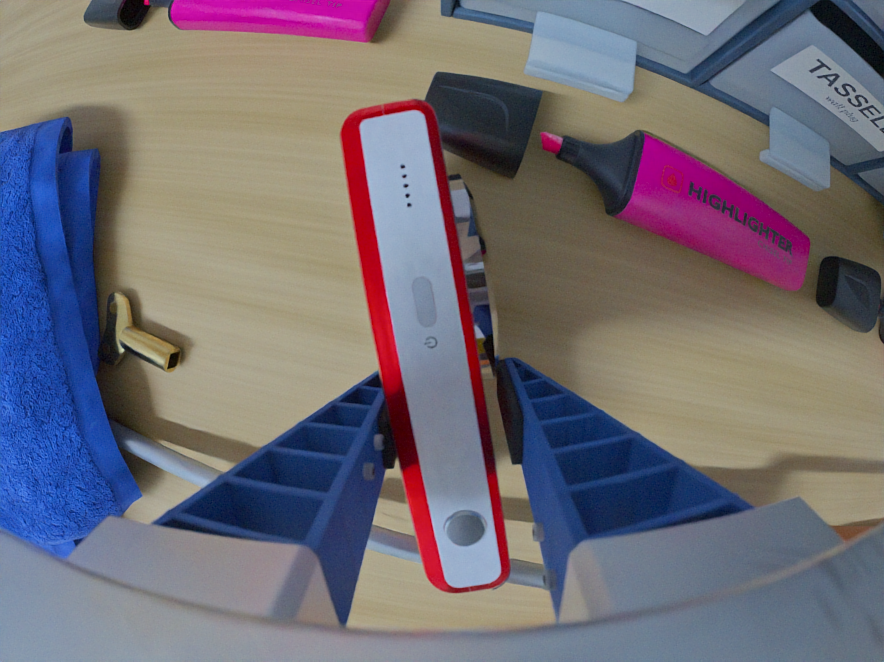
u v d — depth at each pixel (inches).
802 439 5.11
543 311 4.84
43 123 3.58
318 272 4.76
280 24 3.95
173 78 4.42
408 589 5.26
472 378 2.67
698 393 4.98
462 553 2.79
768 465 5.14
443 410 2.67
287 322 4.82
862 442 5.17
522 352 4.89
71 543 4.17
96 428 4.16
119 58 4.32
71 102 4.37
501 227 4.73
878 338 4.95
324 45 4.43
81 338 4.21
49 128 3.56
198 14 3.79
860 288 4.23
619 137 4.61
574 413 2.87
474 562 2.80
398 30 4.42
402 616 5.32
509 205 4.70
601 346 4.90
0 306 3.33
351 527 1.98
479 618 5.33
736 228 4.11
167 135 4.52
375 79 4.50
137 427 4.96
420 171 2.50
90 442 4.09
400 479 5.06
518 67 4.50
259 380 4.90
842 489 5.26
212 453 5.01
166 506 5.10
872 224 4.72
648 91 4.53
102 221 4.63
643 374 4.94
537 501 2.26
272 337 4.84
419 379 2.64
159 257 4.71
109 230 4.64
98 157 4.37
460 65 4.49
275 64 4.45
